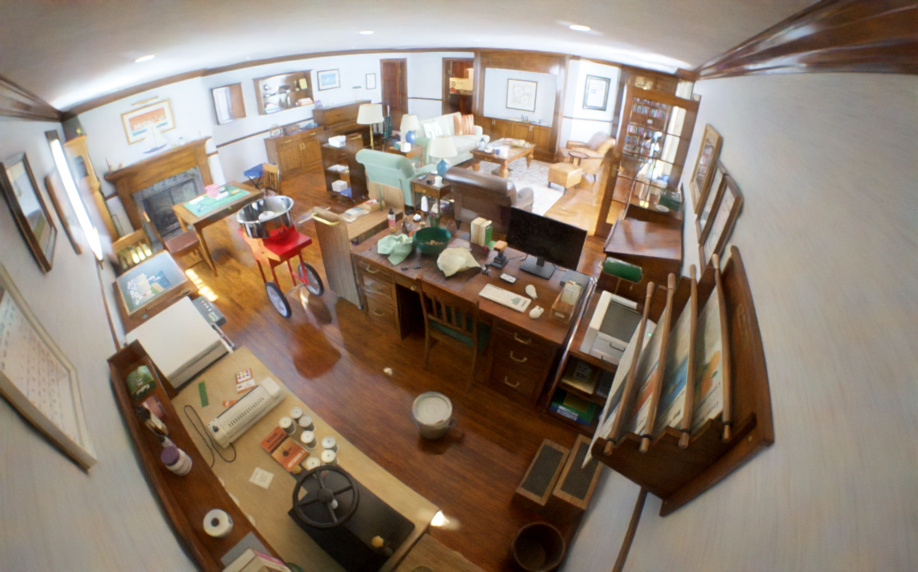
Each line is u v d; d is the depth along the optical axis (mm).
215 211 3254
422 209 4492
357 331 2890
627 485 1103
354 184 4881
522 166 6692
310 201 5220
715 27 862
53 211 1125
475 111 7668
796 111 585
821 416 289
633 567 623
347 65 6725
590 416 1995
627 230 2355
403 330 2764
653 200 2525
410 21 2101
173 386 1265
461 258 2345
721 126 1588
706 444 537
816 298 404
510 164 6774
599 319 1652
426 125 5925
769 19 532
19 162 664
